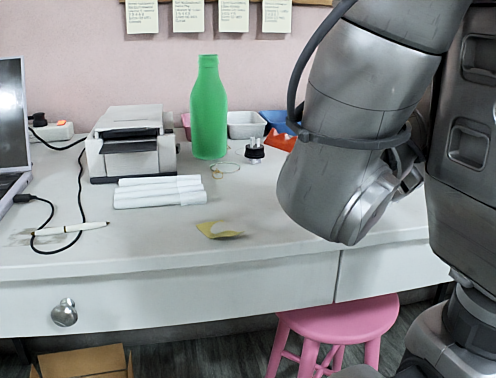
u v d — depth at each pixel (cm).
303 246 48.6
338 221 23.8
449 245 28.2
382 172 23.9
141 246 46.7
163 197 56.1
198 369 117.5
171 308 51.0
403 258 56.4
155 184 60.5
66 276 43.4
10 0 80.6
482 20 20.3
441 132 24.9
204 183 65.4
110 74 92.6
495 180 21.2
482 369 27.8
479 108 21.6
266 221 53.1
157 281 49.0
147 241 47.8
